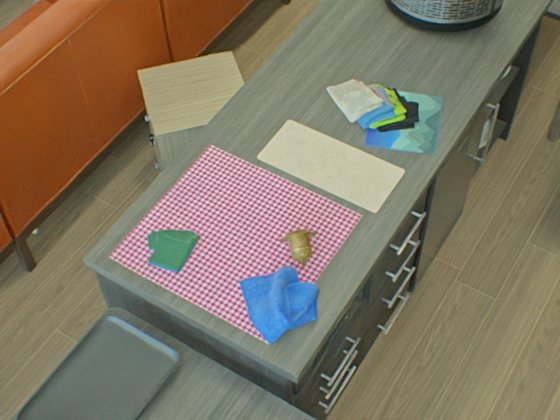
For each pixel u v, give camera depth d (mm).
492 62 3115
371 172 2794
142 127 4142
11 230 3379
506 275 3584
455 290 3541
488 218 3771
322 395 2854
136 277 2554
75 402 2425
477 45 3174
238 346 2419
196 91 3530
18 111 3083
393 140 2879
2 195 3203
